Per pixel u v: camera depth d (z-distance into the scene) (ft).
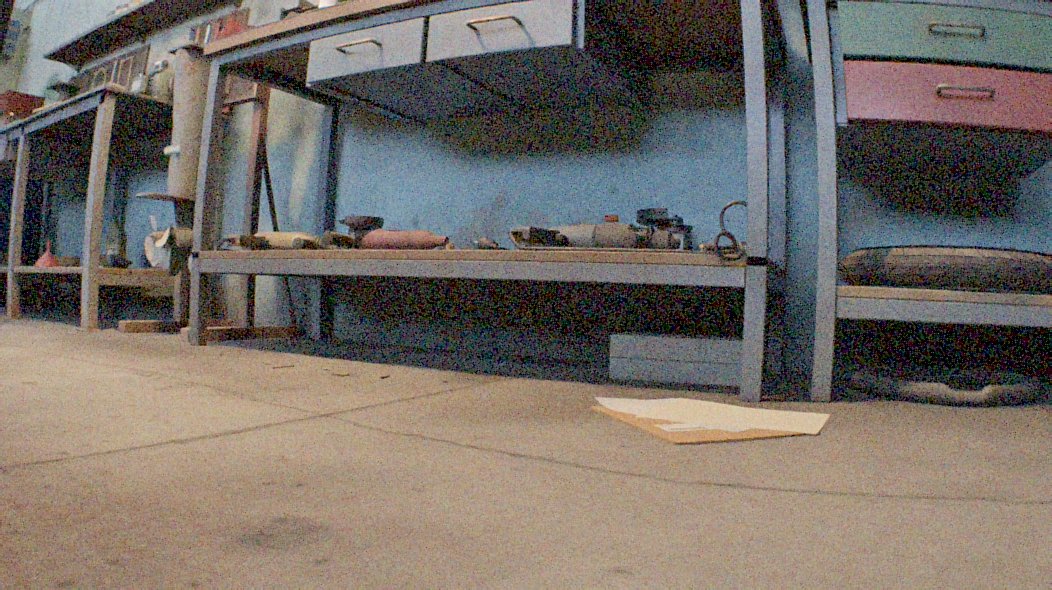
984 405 3.753
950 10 3.711
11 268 7.910
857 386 4.596
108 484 1.754
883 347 5.631
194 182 7.155
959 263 3.713
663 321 6.466
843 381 5.311
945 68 3.758
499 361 6.300
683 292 6.390
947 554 1.430
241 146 8.716
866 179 5.688
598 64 5.032
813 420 3.451
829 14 4.204
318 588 1.295
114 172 9.609
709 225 6.290
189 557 1.347
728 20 5.157
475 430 3.089
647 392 4.542
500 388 4.512
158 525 1.508
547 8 4.722
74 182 10.695
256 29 5.814
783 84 5.854
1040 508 1.666
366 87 5.880
